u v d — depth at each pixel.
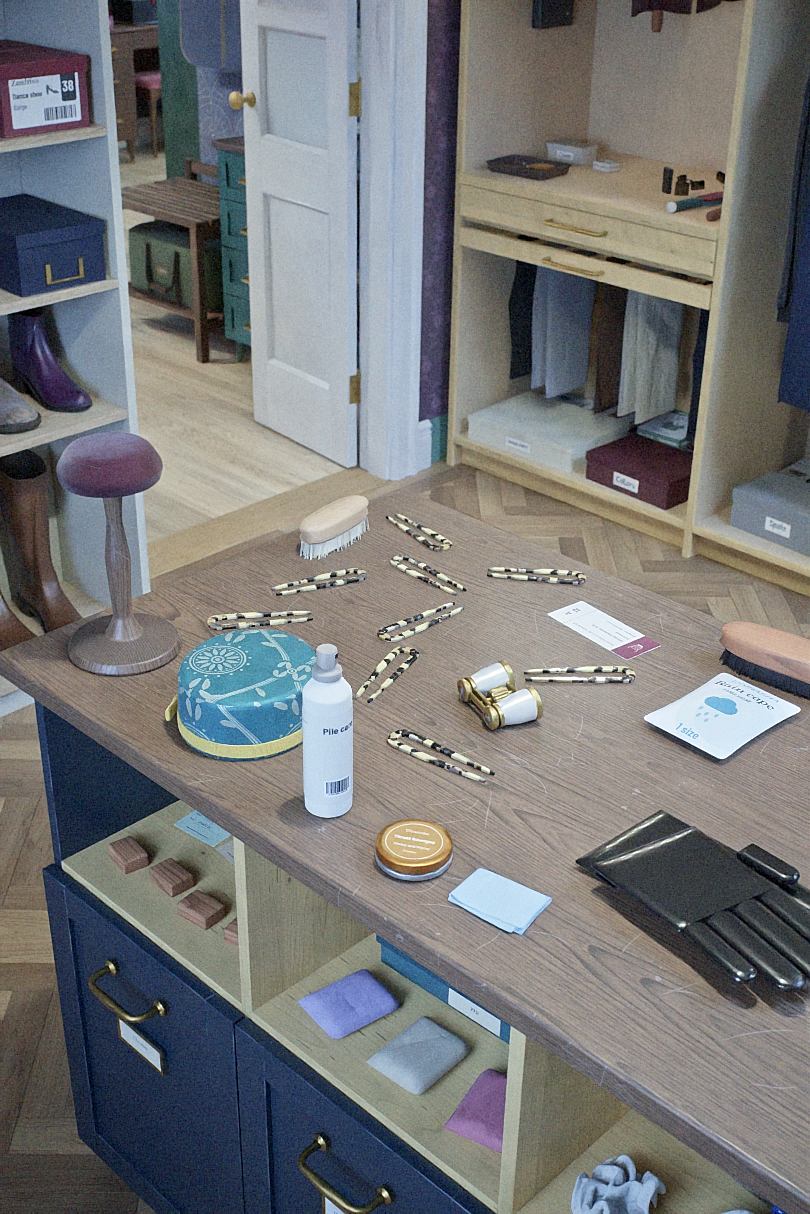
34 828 2.902
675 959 1.283
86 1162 2.182
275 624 1.801
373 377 4.324
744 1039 1.199
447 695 1.664
